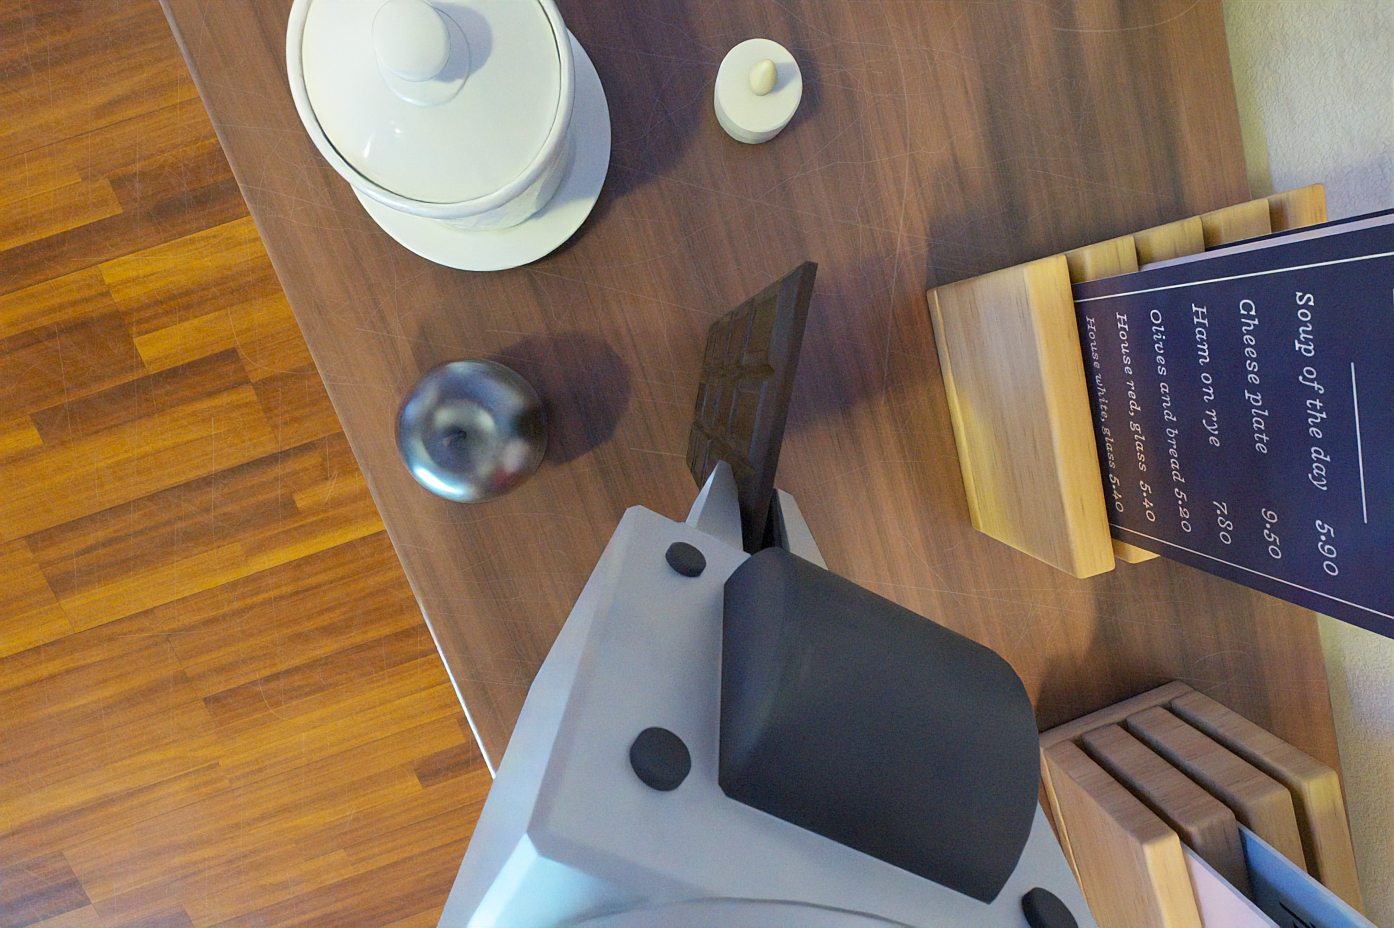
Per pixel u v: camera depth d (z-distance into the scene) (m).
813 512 0.331
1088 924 0.073
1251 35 0.311
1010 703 0.074
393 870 1.320
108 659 1.207
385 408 0.306
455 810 1.310
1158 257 0.237
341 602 1.224
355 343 0.300
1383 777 0.372
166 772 1.250
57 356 1.117
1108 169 0.314
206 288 1.118
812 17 0.293
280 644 1.228
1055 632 0.352
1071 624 0.352
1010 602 0.347
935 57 0.300
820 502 0.330
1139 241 0.242
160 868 1.281
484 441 0.254
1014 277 0.242
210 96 0.279
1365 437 0.154
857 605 0.074
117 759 1.239
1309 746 0.377
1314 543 0.174
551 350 0.308
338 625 1.231
